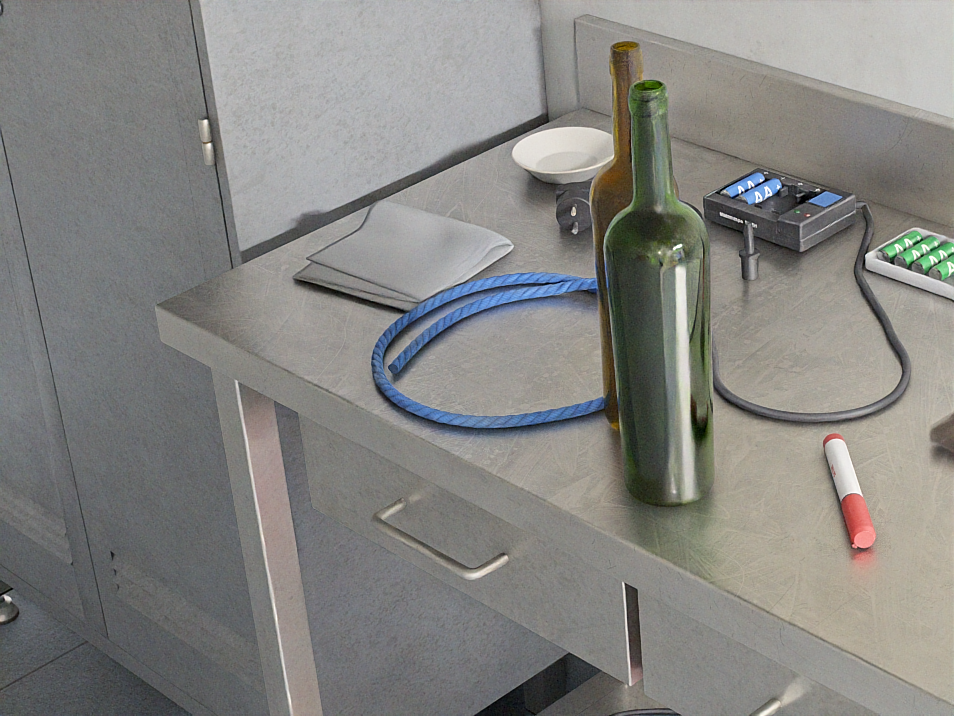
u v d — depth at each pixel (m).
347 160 2.235
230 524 2.424
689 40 2.214
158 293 2.335
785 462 1.700
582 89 2.329
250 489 2.096
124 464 2.565
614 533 1.636
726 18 2.163
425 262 2.029
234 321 1.986
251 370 1.941
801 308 1.913
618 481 1.698
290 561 2.157
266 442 2.085
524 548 1.785
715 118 2.196
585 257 2.035
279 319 1.982
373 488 1.925
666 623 1.680
